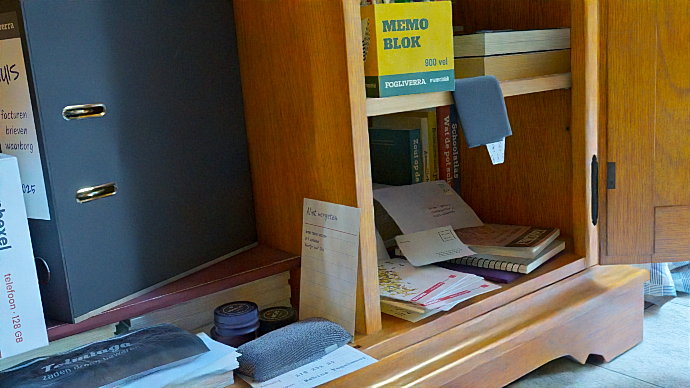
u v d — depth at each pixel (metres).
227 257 0.837
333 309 0.766
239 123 0.847
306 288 0.806
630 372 0.971
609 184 0.937
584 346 0.951
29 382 0.576
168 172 0.748
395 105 0.755
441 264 0.971
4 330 0.579
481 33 0.885
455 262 0.962
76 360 0.613
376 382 0.725
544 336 0.886
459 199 1.124
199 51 0.782
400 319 0.795
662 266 1.161
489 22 1.119
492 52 0.898
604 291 0.962
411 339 0.764
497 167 1.161
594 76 0.936
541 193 1.100
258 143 0.864
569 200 1.061
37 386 0.569
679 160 0.927
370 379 0.722
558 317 0.892
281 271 0.801
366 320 0.753
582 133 0.941
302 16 0.743
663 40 0.897
